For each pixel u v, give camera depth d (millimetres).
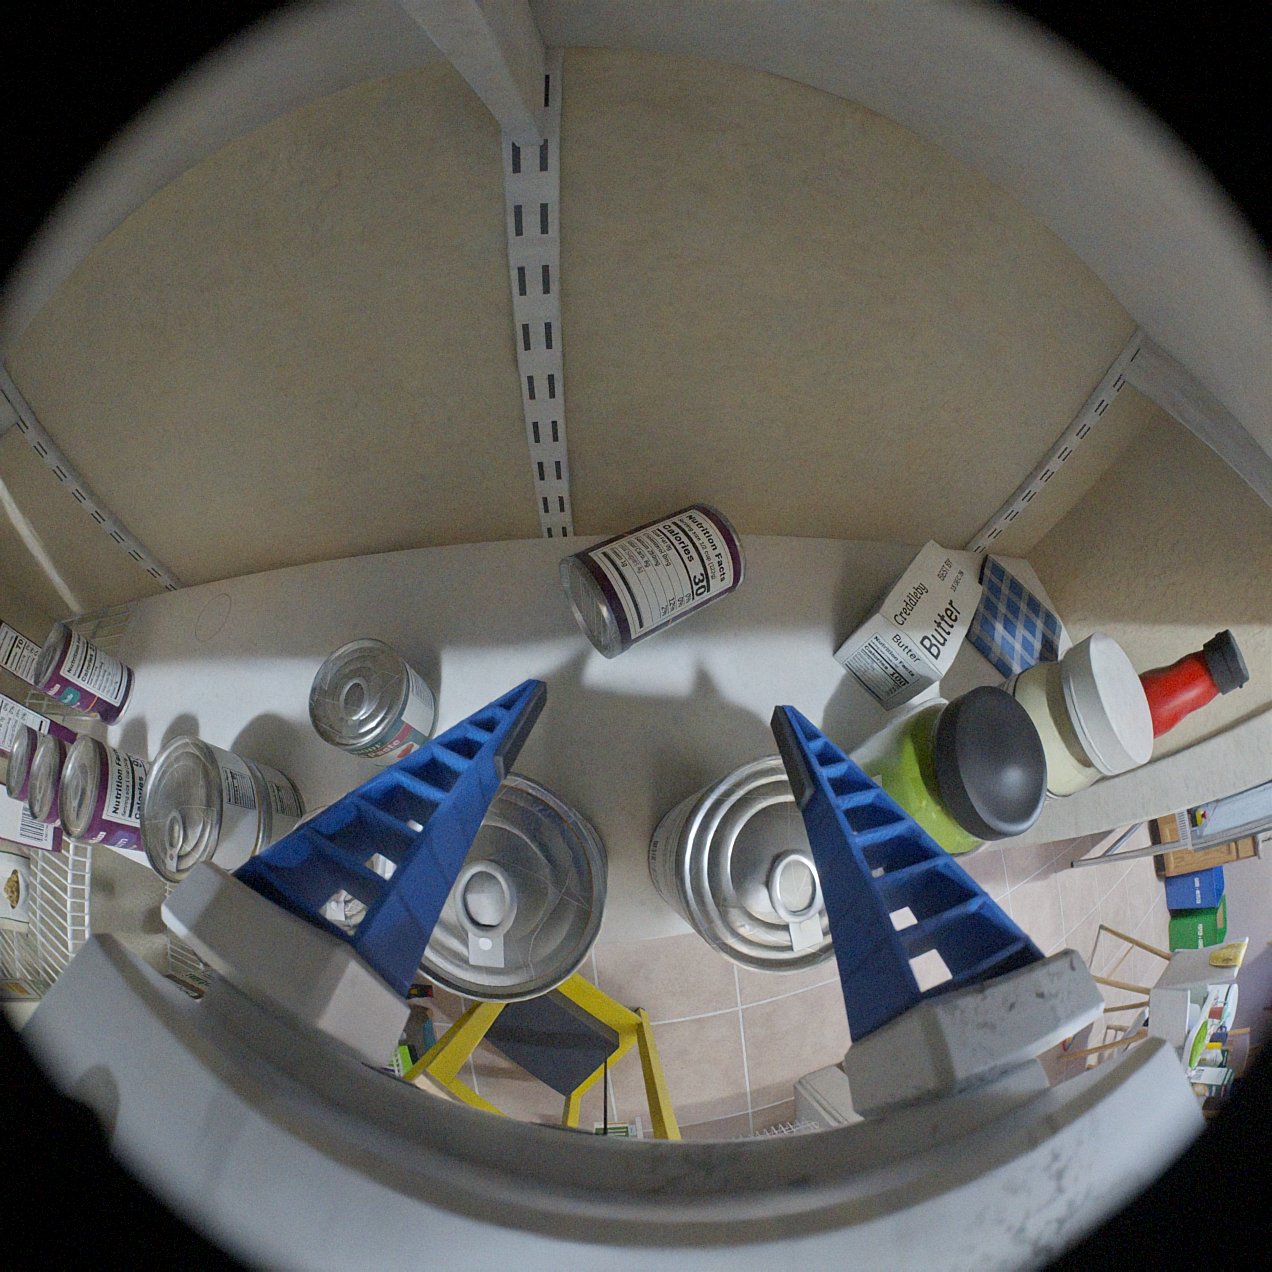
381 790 58
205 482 183
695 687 258
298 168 53
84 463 99
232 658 229
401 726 188
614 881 197
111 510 149
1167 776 177
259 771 165
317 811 150
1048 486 281
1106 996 755
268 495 218
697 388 218
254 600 257
